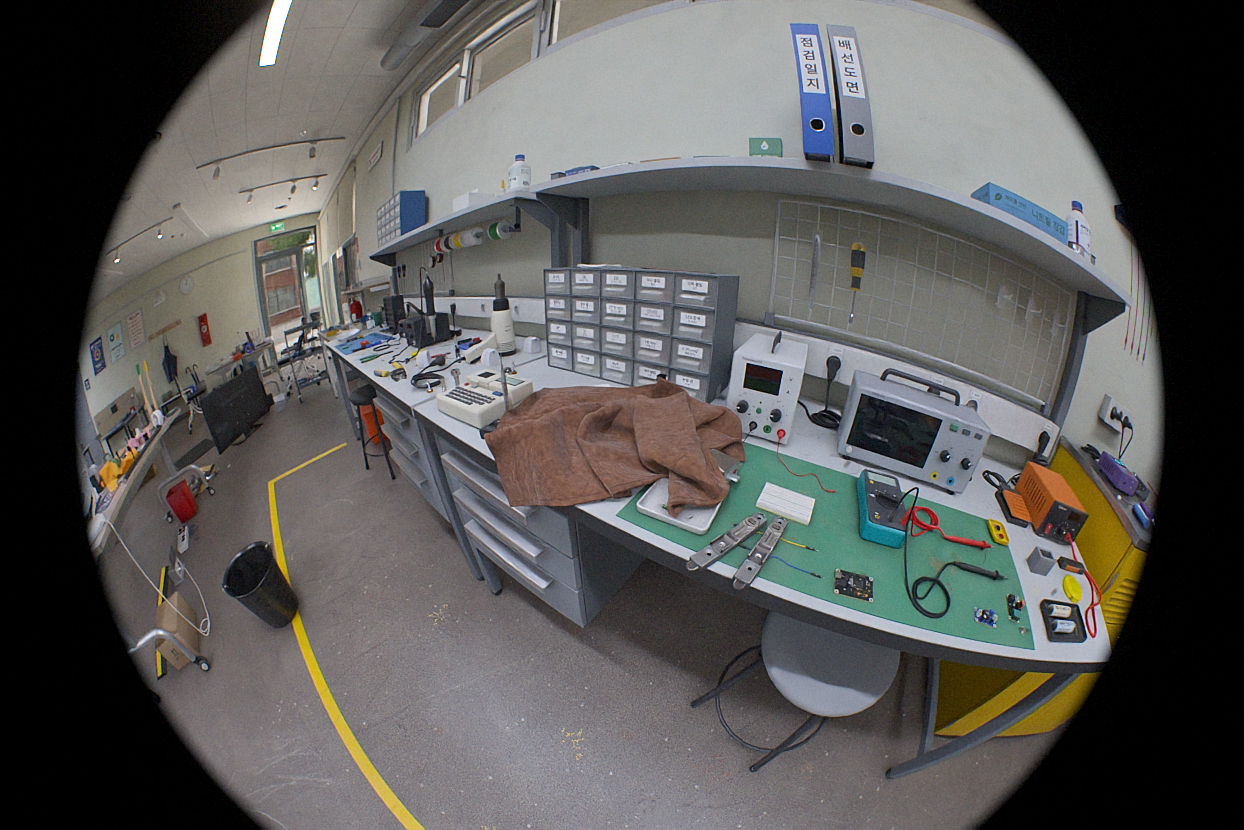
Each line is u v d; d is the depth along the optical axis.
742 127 0.610
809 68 0.286
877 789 0.291
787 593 0.306
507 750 0.559
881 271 0.581
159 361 1.494
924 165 0.389
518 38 1.119
